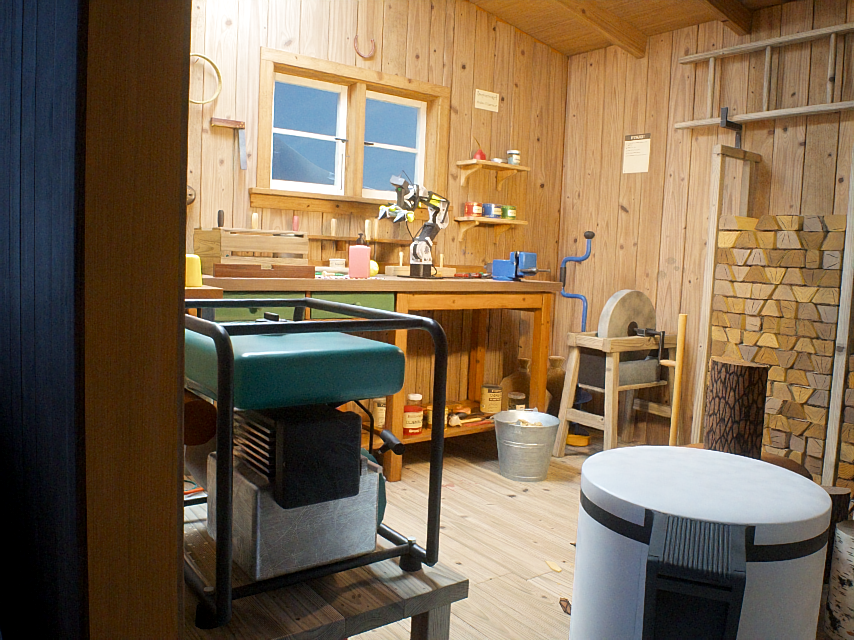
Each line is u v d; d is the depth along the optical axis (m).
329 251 3.360
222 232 2.525
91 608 0.750
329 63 3.244
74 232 0.709
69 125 0.725
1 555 1.584
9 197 1.237
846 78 2.928
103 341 0.734
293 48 3.147
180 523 0.804
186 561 1.089
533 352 3.518
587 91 4.091
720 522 0.838
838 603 1.821
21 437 1.144
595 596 0.955
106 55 0.707
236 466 1.089
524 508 2.761
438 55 3.632
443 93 3.653
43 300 0.902
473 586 2.085
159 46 0.738
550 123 4.167
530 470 3.075
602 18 3.518
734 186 3.365
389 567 1.202
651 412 3.680
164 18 0.738
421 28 3.551
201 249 2.669
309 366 1.031
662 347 3.323
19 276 1.117
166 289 0.768
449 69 3.681
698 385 3.157
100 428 0.740
